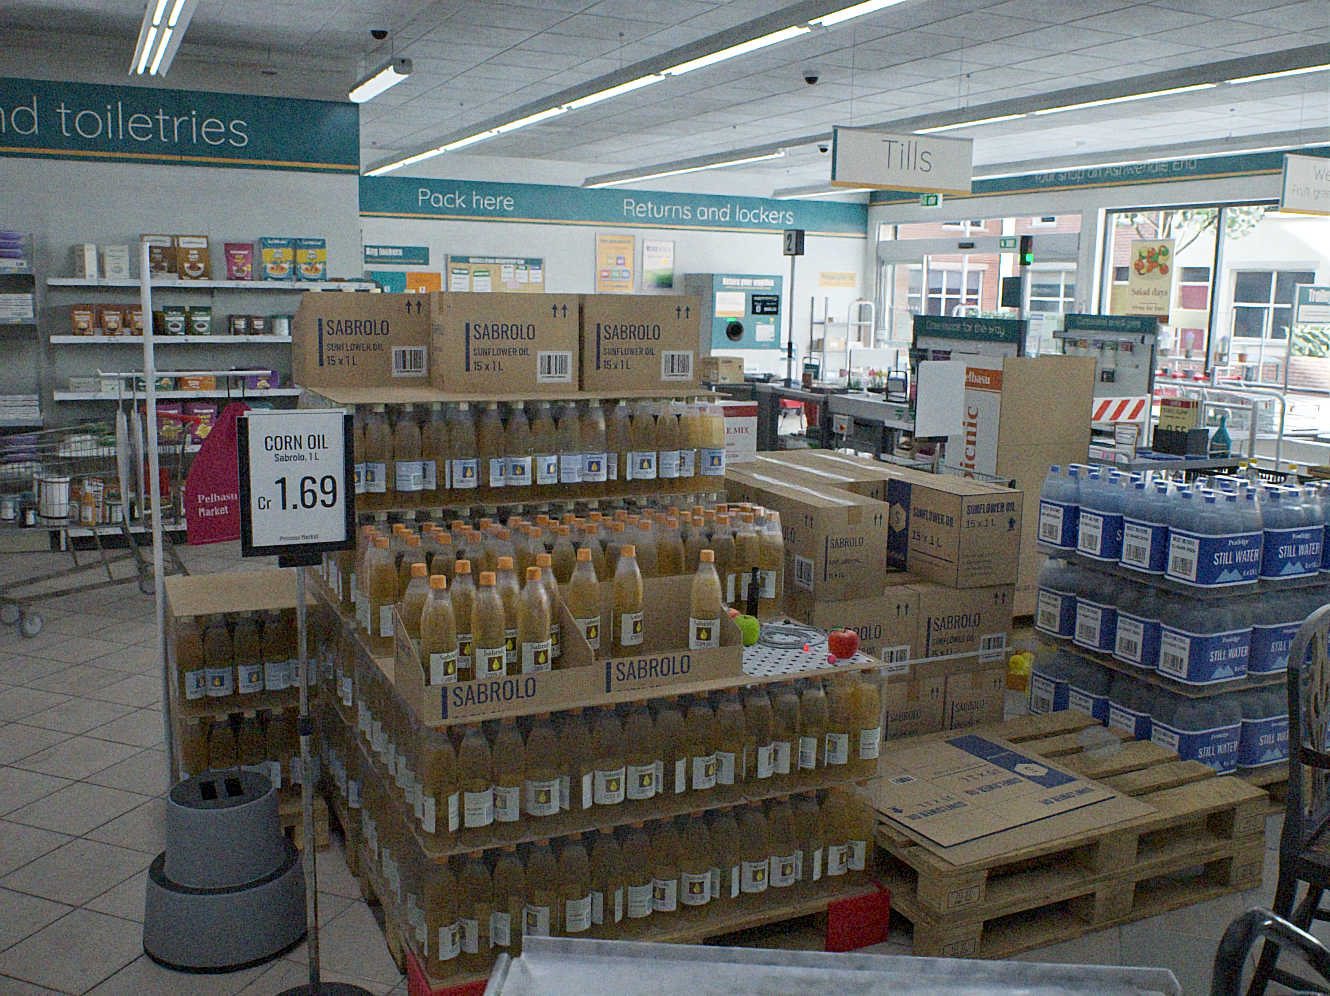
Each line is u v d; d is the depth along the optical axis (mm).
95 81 7738
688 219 15919
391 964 3085
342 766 3642
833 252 16949
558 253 15256
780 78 8822
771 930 3296
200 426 7851
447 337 3674
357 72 8918
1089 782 3592
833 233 16883
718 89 9375
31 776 4181
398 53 8146
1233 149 9468
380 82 7533
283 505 2621
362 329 3801
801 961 1435
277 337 8045
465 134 10062
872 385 12721
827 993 1384
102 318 7636
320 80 8321
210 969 3010
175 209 8065
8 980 2956
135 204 7956
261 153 8223
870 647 3925
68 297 7867
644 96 9801
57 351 7891
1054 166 11233
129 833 3773
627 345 3873
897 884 3263
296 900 3160
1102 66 8015
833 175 7013
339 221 8519
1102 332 10021
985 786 3529
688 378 3983
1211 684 3979
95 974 2996
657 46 7747
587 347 3818
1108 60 7804
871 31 7143
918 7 6510
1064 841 3208
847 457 4902
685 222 15908
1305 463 10701
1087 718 4156
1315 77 8131
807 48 7699
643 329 3887
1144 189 12671
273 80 8193
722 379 10609
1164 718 4071
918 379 5024
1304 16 6414
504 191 14821
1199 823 3705
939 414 5098
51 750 4418
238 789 3288
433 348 3824
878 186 7154
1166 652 3933
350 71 8395
